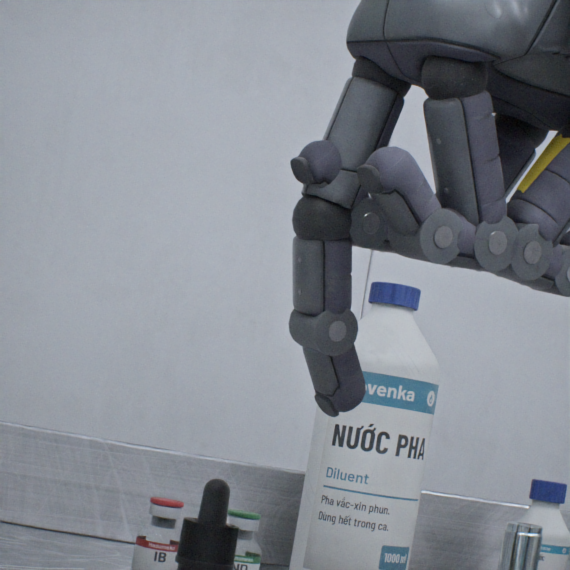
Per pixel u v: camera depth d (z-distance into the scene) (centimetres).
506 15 43.1
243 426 111.7
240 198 113.1
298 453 112.5
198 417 111.0
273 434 112.2
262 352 112.5
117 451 101.2
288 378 112.8
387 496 91.9
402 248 44.5
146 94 112.1
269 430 112.2
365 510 91.5
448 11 43.0
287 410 112.6
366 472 91.8
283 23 115.1
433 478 114.9
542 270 46.3
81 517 100.3
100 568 83.9
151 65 112.3
